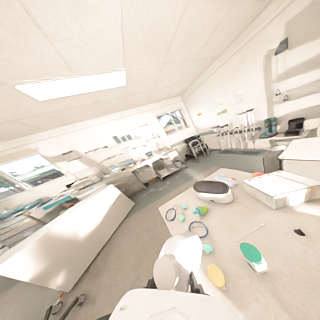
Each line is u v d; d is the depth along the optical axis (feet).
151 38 2.858
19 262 2.438
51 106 4.020
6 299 3.313
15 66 2.305
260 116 5.251
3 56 2.065
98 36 2.341
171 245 0.480
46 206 5.260
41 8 1.670
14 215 4.826
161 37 2.940
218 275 0.830
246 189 1.610
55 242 2.996
